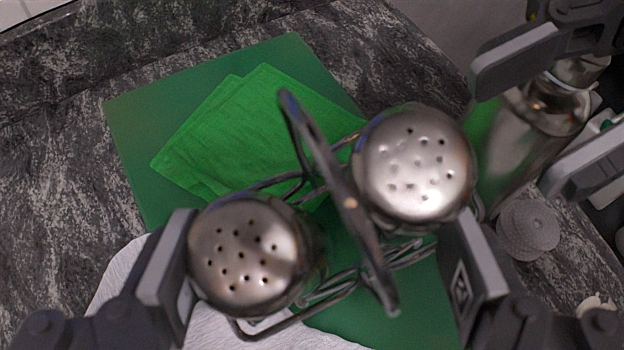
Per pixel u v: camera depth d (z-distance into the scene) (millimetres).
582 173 116
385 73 452
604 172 114
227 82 422
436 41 776
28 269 312
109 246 330
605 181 115
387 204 101
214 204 107
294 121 72
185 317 105
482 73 136
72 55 367
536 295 336
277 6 466
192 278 104
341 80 441
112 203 350
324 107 412
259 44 456
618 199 1384
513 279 97
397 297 73
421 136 103
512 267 100
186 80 422
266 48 453
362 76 446
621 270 353
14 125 383
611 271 352
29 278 308
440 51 479
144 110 399
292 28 478
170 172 363
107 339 77
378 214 103
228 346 273
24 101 371
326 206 362
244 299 101
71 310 300
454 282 109
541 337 75
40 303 299
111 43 383
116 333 79
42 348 73
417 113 104
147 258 106
